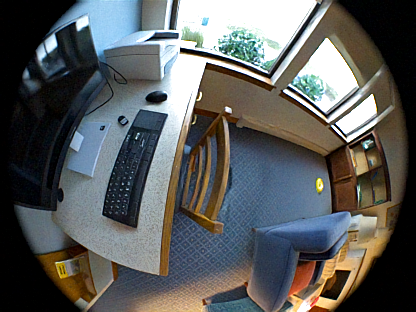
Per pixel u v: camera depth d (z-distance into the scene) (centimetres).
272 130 146.6
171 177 36.2
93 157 30.0
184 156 69.1
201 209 103.2
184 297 58.6
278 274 44.6
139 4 24.3
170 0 30.1
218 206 27.0
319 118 108.5
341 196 125.6
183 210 51.3
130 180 31.2
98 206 25.9
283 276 40.7
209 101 124.0
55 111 11.9
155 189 33.5
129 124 39.4
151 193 32.8
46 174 10.5
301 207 128.1
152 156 36.0
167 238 28.5
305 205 131.0
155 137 37.9
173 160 38.9
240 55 205.6
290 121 131.2
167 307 46.3
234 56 210.9
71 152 28.0
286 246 53.0
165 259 25.4
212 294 65.3
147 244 26.2
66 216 18.6
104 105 39.6
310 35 33.6
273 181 132.7
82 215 22.2
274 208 119.1
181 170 65.5
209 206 31.2
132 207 28.0
